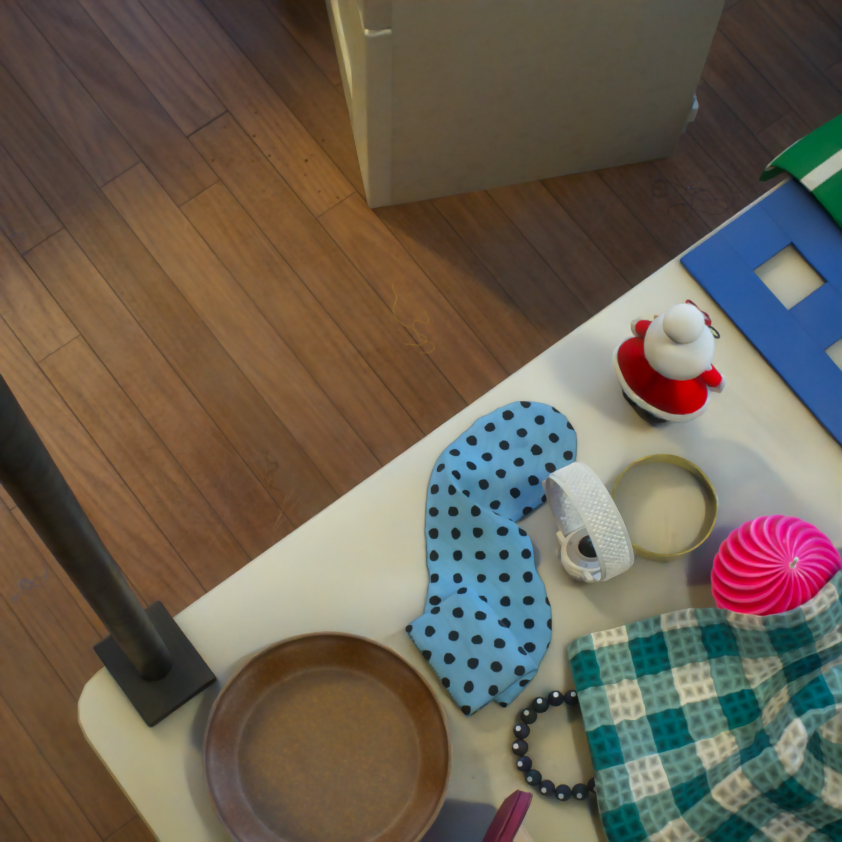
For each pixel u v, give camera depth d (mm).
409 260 2001
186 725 1102
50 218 2012
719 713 1098
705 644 1103
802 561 1067
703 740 1092
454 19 1663
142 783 1091
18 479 687
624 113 1915
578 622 1125
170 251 2001
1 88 2061
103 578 857
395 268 1998
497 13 1668
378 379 1957
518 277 1996
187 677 1104
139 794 1089
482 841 1070
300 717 1099
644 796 1076
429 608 1122
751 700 1101
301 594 1128
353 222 2014
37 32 2084
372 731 1097
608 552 1069
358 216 2017
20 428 651
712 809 1052
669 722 1095
